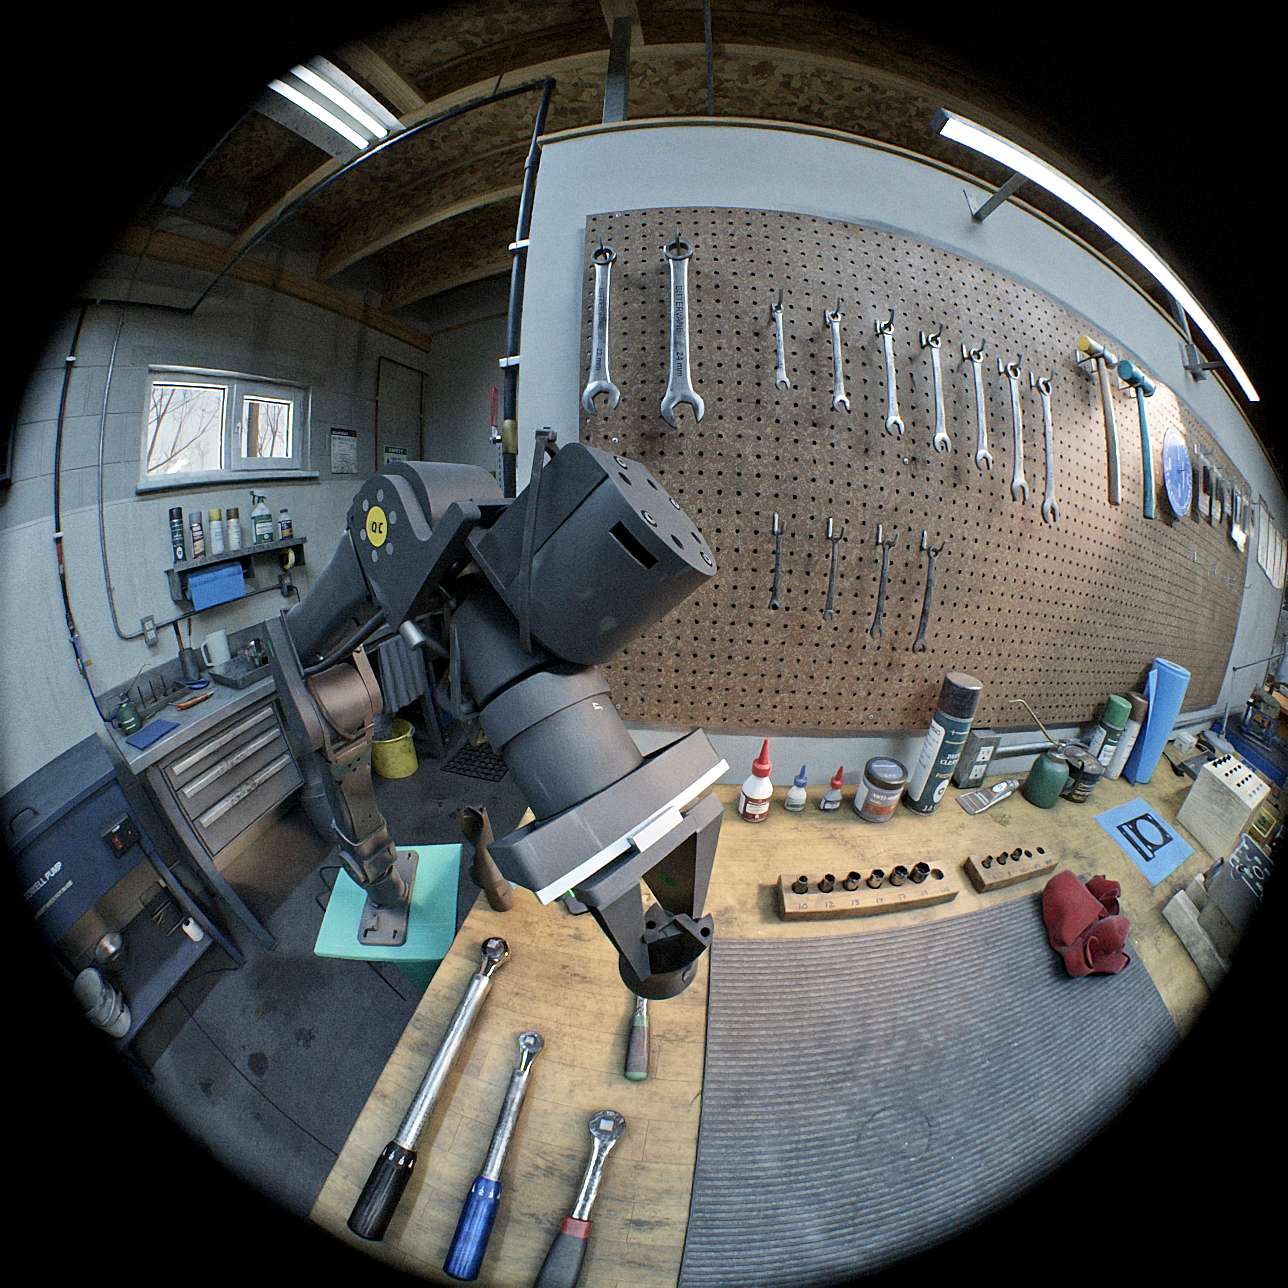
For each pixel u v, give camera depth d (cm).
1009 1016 16.1
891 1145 9.3
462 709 16.4
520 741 14.7
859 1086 16.2
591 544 11.8
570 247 39.6
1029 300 26.8
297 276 89.9
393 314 173.3
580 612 12.9
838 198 30.0
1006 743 54.7
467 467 17.1
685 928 14.2
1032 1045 11.4
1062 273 21.8
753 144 27.6
